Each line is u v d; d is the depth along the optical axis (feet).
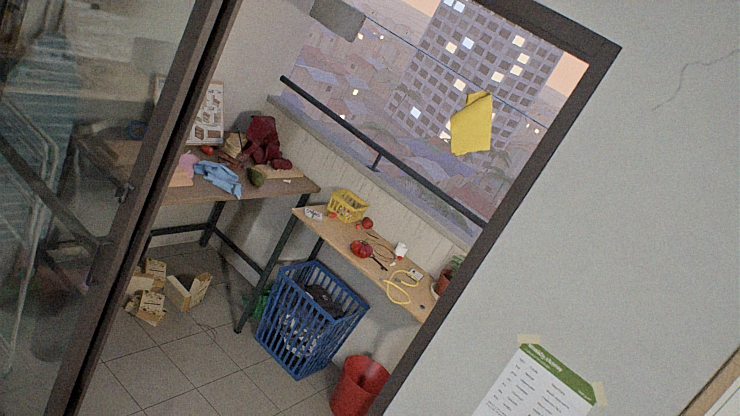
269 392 10.310
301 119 11.717
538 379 3.581
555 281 3.488
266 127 11.289
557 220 3.455
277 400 10.238
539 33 3.430
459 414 3.870
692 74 3.045
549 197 3.469
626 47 3.198
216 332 10.977
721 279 3.045
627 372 3.318
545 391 3.565
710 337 3.090
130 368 9.372
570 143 3.386
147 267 11.170
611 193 3.294
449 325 3.859
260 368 10.707
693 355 3.138
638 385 3.292
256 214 12.548
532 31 3.449
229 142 10.409
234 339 11.039
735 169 2.977
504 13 3.525
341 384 10.395
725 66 2.965
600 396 3.401
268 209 12.368
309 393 10.741
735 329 3.027
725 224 3.018
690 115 3.065
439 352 3.911
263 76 11.699
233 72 11.061
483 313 3.732
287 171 11.291
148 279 10.800
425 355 3.966
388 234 10.926
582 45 3.301
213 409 9.442
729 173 2.992
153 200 5.600
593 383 3.416
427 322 3.925
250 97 11.777
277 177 11.002
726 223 3.016
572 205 3.406
